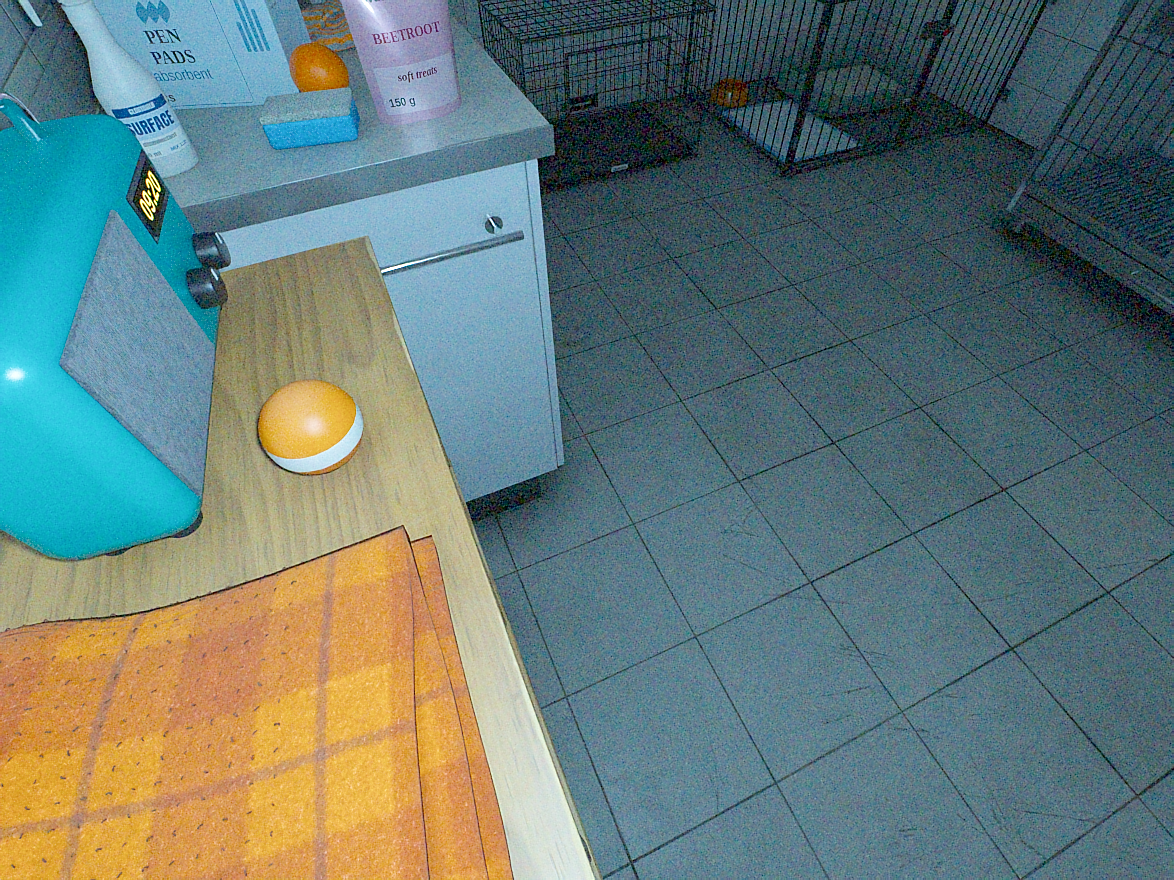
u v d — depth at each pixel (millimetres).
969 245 2080
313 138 714
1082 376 1679
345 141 727
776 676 1182
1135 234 1778
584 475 1492
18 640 269
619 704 1154
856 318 1845
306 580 304
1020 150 2511
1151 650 1196
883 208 2234
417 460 374
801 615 1259
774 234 2135
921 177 2375
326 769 246
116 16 711
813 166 2427
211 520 349
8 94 307
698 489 1461
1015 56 2462
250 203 669
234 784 245
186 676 272
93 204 303
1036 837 1003
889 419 1590
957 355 1738
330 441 334
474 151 732
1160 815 1017
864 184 2344
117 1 699
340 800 239
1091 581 1293
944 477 1471
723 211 2233
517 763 267
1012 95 2528
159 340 325
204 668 274
